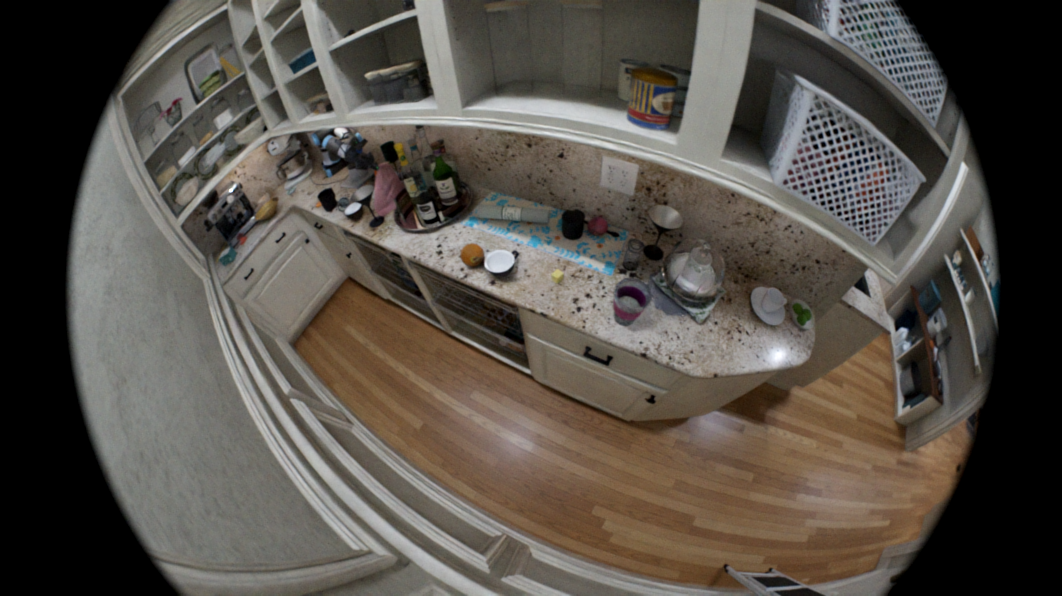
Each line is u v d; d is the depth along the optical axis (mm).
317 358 1799
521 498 1277
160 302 331
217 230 1273
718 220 814
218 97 807
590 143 550
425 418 1555
